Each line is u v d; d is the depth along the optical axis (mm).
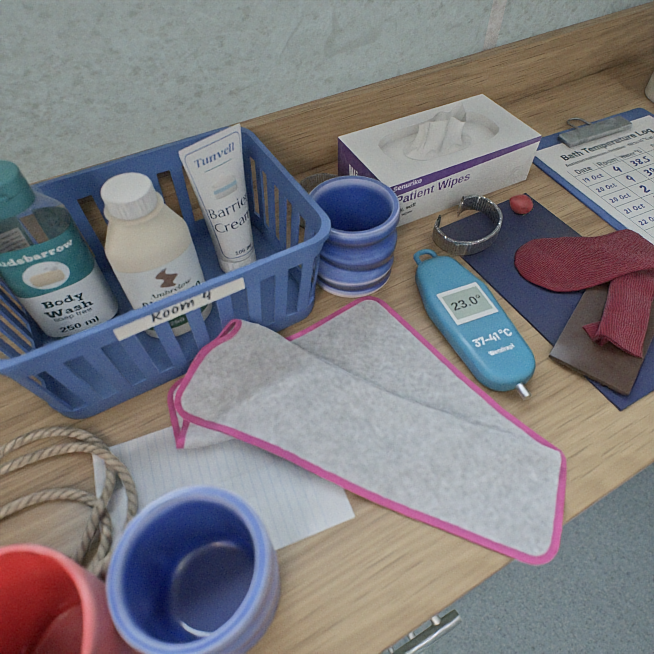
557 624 1095
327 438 386
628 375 426
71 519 366
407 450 384
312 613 327
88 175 449
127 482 372
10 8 393
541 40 675
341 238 433
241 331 414
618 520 1231
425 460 379
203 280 450
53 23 413
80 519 366
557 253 526
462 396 423
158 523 294
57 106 458
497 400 424
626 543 1197
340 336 464
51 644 310
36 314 420
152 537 297
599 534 1211
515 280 506
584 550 1188
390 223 438
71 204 458
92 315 442
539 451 382
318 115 578
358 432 395
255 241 543
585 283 492
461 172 547
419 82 619
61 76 443
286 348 440
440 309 459
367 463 377
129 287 404
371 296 495
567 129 683
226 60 505
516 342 434
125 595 266
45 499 370
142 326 358
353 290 490
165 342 389
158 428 410
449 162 536
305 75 561
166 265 397
